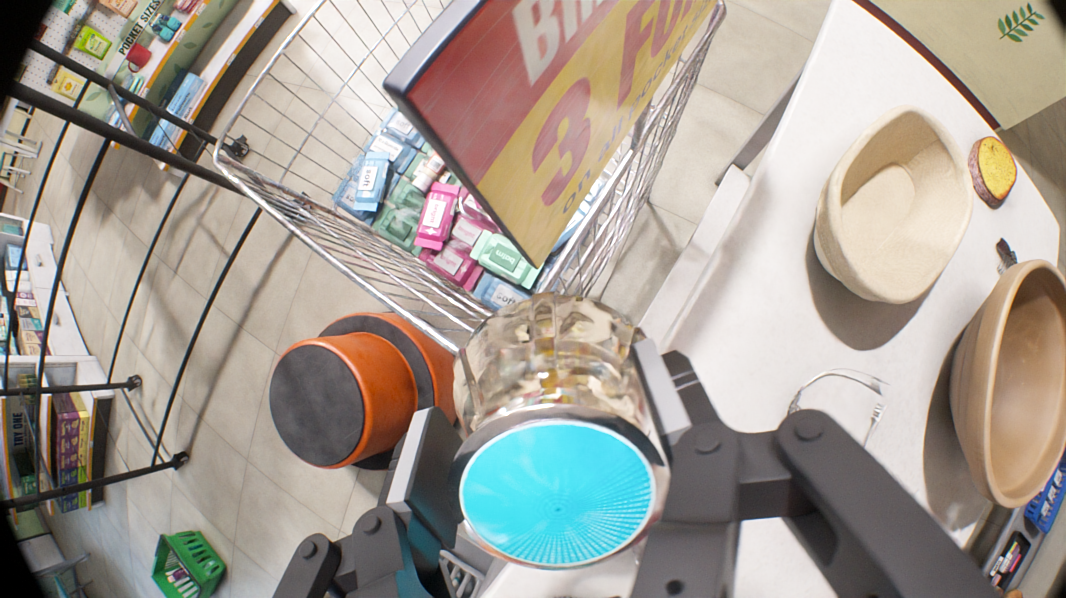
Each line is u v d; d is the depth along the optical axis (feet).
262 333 4.083
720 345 1.278
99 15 1.984
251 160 4.261
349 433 2.493
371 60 4.193
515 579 1.280
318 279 4.053
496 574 2.011
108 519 4.300
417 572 0.272
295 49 4.339
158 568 3.440
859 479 0.170
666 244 3.786
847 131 1.278
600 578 1.257
